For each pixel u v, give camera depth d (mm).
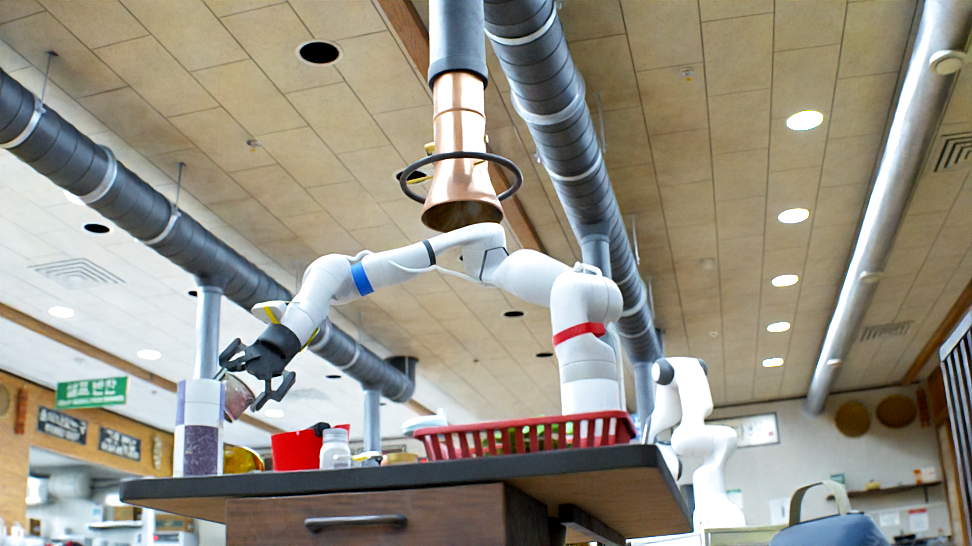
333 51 3778
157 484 1305
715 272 6453
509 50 3174
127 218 4246
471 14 2146
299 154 4588
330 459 1457
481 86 2114
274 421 10258
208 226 5323
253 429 10635
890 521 9632
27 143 3544
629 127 4505
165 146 4421
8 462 7829
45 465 12250
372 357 7081
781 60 3990
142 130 4263
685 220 5586
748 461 10226
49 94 3905
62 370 8068
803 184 5184
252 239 5532
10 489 7793
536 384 9162
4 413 7841
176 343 7411
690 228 5704
